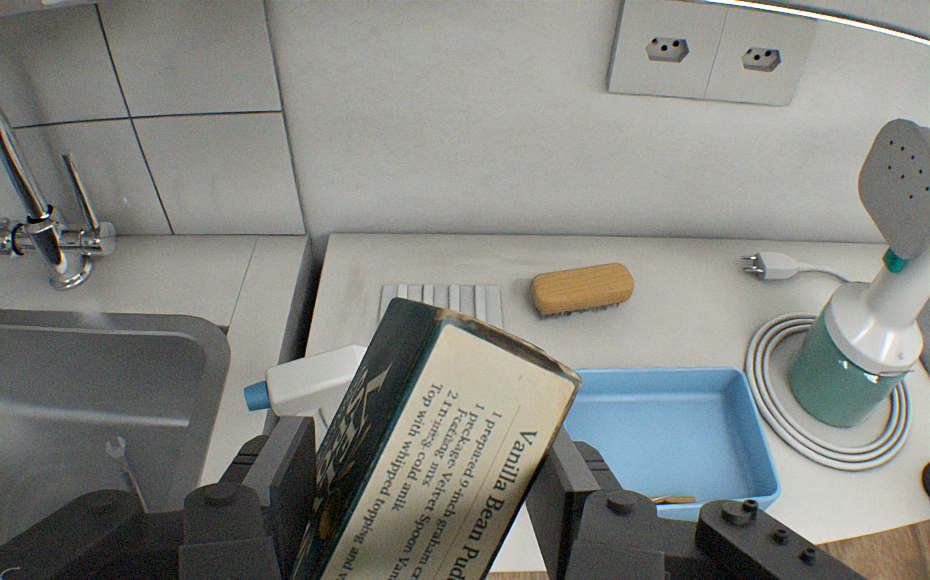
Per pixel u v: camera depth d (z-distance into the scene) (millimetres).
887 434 461
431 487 112
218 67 484
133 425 632
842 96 512
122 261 595
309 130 545
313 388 286
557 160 574
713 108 529
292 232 623
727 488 436
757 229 639
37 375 588
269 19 465
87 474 587
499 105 530
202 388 491
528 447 117
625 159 572
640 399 493
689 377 479
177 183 572
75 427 626
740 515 88
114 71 480
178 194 583
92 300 556
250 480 100
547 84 514
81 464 594
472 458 114
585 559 72
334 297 569
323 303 563
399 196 604
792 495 434
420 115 536
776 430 471
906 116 522
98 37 454
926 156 307
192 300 561
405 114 535
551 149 564
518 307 566
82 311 546
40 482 573
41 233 514
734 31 459
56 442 610
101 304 553
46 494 564
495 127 547
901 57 475
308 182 589
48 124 515
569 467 112
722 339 544
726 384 487
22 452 595
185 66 481
